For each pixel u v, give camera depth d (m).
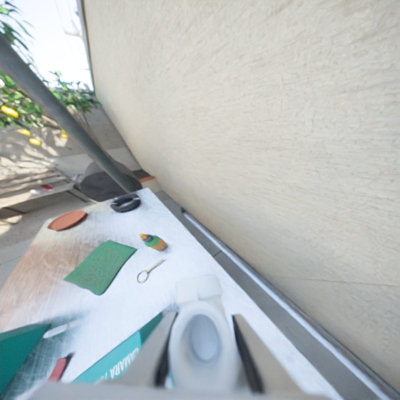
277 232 0.418
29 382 0.166
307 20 0.140
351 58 0.134
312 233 0.311
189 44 0.258
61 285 0.275
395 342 0.321
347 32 0.127
